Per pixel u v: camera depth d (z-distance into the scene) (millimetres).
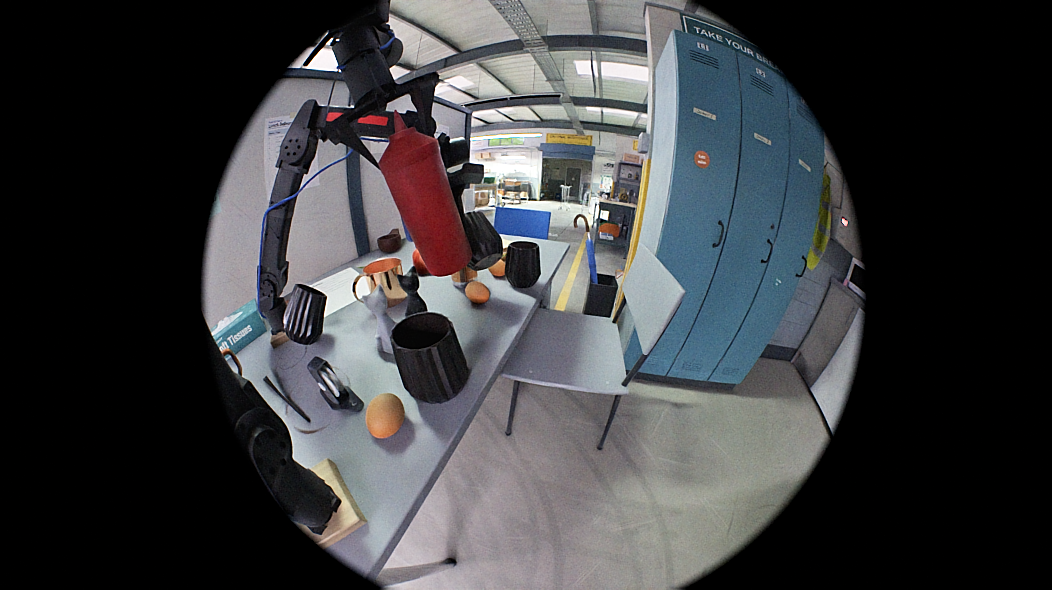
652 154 961
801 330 957
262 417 52
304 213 459
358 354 287
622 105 4853
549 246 852
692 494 513
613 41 1979
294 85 190
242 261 256
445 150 365
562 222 5367
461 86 4735
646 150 982
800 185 407
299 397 181
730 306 784
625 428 879
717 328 851
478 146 9863
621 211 2880
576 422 924
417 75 3021
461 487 609
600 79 3691
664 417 909
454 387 232
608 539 426
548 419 938
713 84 405
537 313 938
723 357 900
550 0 1259
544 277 591
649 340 499
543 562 361
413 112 287
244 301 275
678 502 501
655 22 495
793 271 575
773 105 307
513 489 629
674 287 449
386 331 282
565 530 478
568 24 1851
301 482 57
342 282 500
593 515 526
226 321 159
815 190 364
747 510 319
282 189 187
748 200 571
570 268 2622
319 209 515
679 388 1069
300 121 148
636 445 791
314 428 154
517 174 10028
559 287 2161
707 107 472
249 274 289
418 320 246
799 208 454
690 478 585
